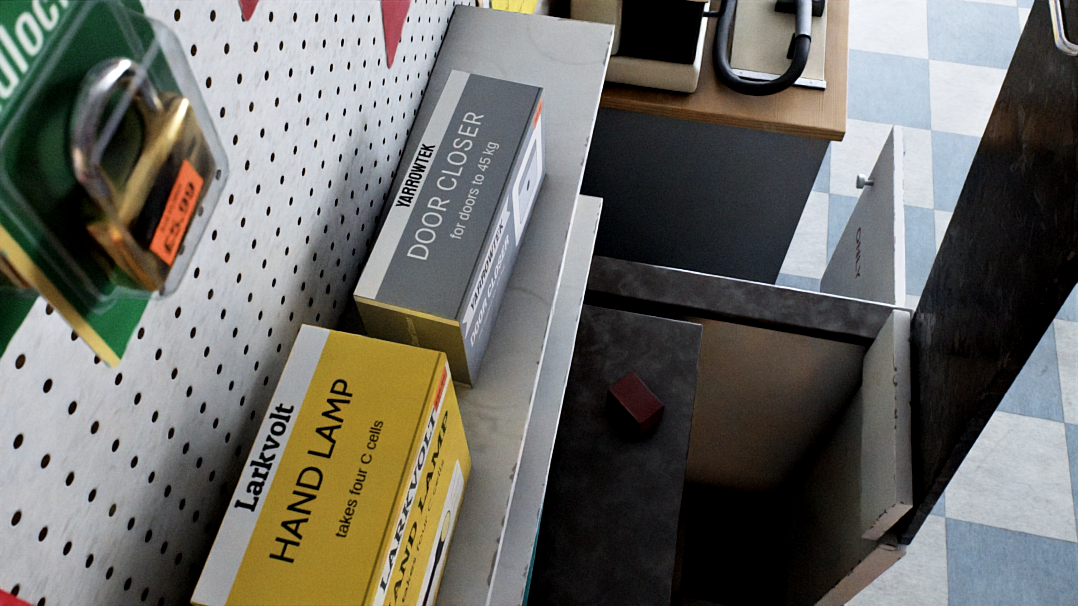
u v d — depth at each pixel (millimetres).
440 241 687
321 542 490
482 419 734
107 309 231
